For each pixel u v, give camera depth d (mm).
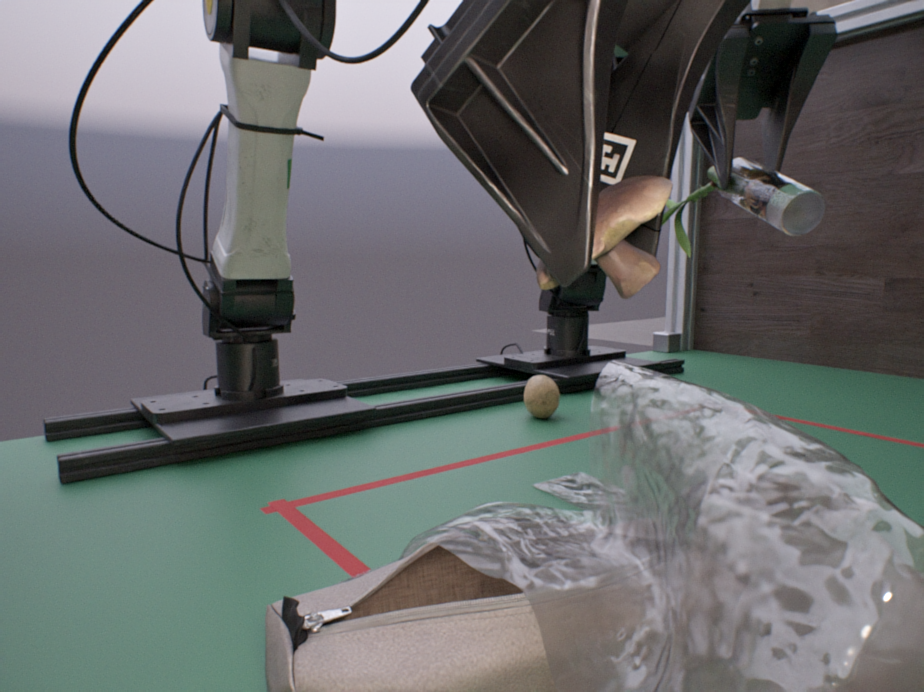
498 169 220
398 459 567
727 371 1006
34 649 294
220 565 372
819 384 903
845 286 1016
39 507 460
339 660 215
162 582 353
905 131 935
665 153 245
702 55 243
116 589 346
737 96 520
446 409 726
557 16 201
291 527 424
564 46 201
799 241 1067
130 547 396
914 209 934
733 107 522
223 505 462
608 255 228
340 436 640
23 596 340
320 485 502
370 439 629
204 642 298
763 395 831
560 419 707
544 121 208
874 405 775
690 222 1191
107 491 491
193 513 448
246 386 640
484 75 204
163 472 534
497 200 216
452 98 218
